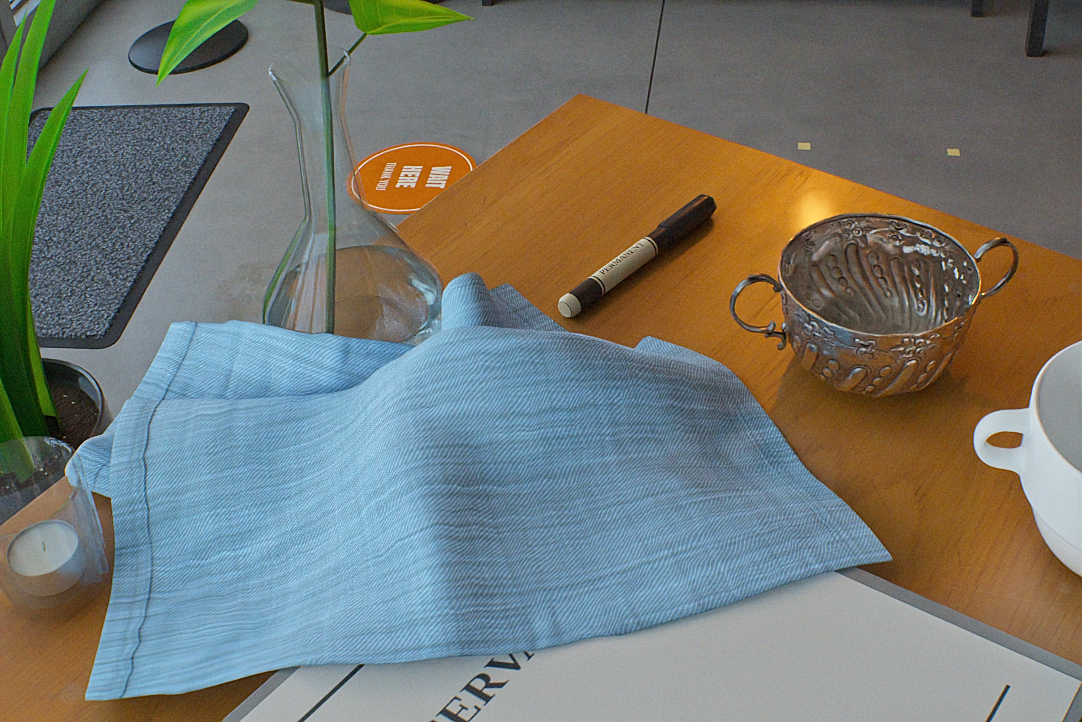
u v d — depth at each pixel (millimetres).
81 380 1719
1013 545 635
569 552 607
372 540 614
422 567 584
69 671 612
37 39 1419
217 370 745
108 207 2625
